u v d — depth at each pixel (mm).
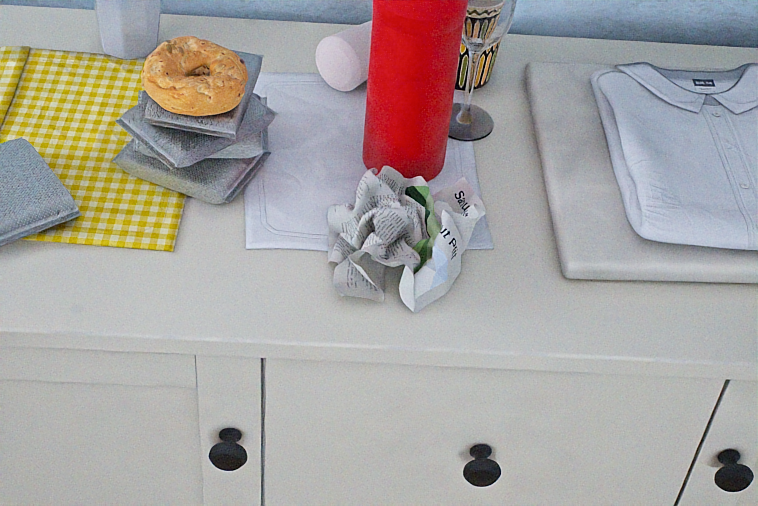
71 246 1074
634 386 1068
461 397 1080
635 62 1261
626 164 1146
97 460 1161
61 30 1296
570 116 1213
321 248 1088
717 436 1117
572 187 1138
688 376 1040
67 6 1345
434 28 1031
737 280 1086
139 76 1245
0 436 1136
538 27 1361
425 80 1069
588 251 1079
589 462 1146
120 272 1056
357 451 1136
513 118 1240
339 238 1071
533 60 1313
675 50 1343
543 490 1178
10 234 1056
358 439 1123
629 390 1072
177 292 1044
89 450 1150
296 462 1148
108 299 1033
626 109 1180
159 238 1084
